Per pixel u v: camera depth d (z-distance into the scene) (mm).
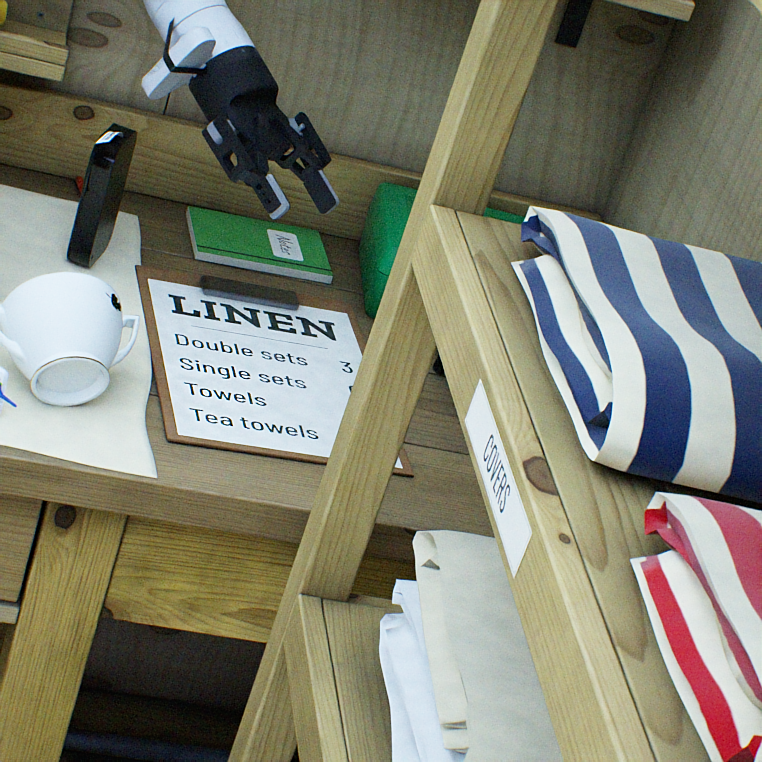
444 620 1441
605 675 977
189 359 1831
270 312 1964
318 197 1878
